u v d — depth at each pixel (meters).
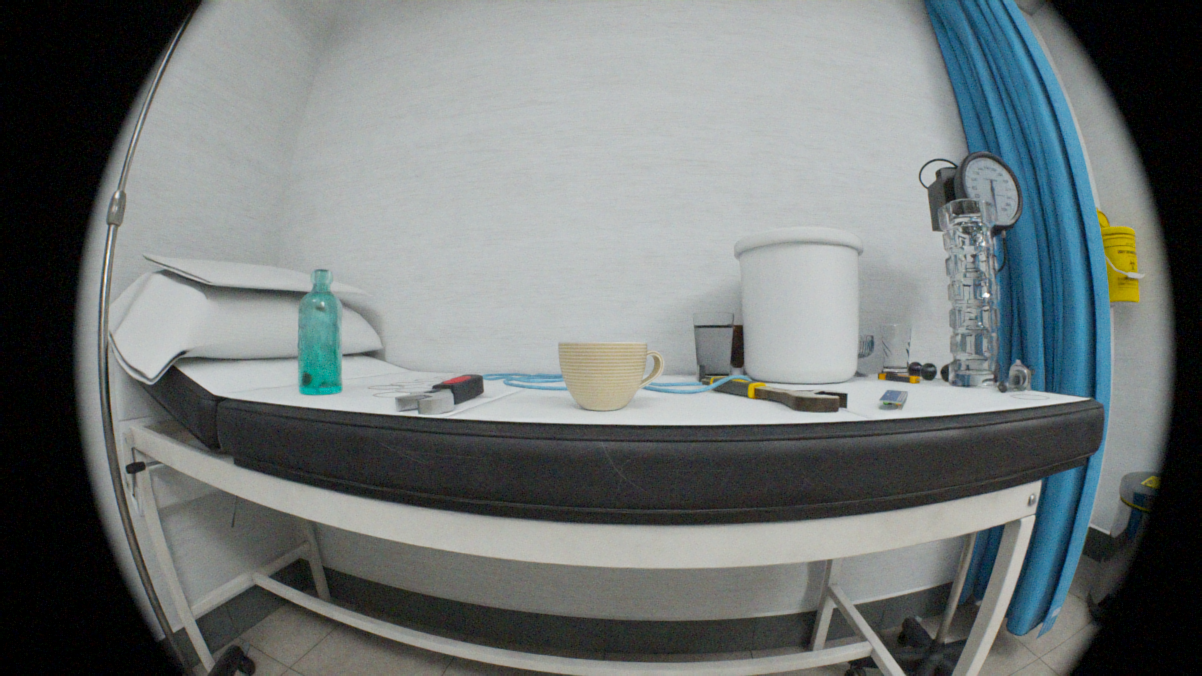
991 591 0.323
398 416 0.345
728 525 0.330
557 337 0.911
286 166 0.939
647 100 0.889
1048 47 0.760
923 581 0.858
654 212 0.893
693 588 0.900
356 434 0.330
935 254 0.848
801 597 0.883
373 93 0.937
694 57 0.879
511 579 0.929
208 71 0.523
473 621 0.933
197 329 0.395
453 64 0.920
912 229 0.852
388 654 0.785
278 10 0.673
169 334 0.355
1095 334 0.512
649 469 0.311
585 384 0.375
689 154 0.885
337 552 0.966
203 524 0.629
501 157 0.913
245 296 0.516
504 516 0.345
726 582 0.895
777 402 0.439
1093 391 0.513
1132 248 0.588
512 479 0.318
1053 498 0.555
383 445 0.326
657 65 0.885
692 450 0.311
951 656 0.574
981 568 0.768
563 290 0.908
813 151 0.865
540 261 0.911
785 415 0.355
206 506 0.653
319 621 0.832
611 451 0.315
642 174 0.893
